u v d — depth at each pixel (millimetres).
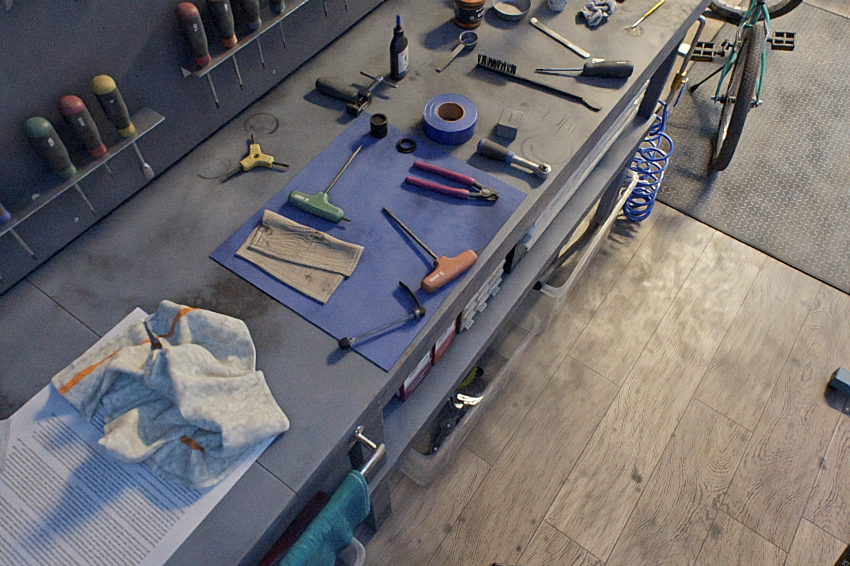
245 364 983
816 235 2314
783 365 2033
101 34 940
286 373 983
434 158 1232
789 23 2985
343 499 923
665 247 2277
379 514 1628
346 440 965
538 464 1843
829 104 2691
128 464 903
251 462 907
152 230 1126
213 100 1189
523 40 1436
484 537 1732
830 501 1807
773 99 2702
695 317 2122
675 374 2008
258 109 1297
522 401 1947
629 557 1714
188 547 846
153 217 1142
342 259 1094
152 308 1040
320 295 1055
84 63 941
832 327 2113
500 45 1425
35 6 846
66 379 963
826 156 2528
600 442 1883
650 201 2170
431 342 1085
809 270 2230
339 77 1356
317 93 1327
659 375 2005
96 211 1097
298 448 920
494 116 1301
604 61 1356
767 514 1784
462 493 1794
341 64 1378
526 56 1406
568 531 1746
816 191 2428
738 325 2109
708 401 1961
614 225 2326
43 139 904
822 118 2645
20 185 957
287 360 995
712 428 1914
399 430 1423
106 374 909
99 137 982
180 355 914
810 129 2609
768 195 2413
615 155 1897
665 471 1841
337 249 1101
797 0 2712
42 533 852
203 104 1174
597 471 1836
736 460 1864
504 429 1898
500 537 1733
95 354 988
